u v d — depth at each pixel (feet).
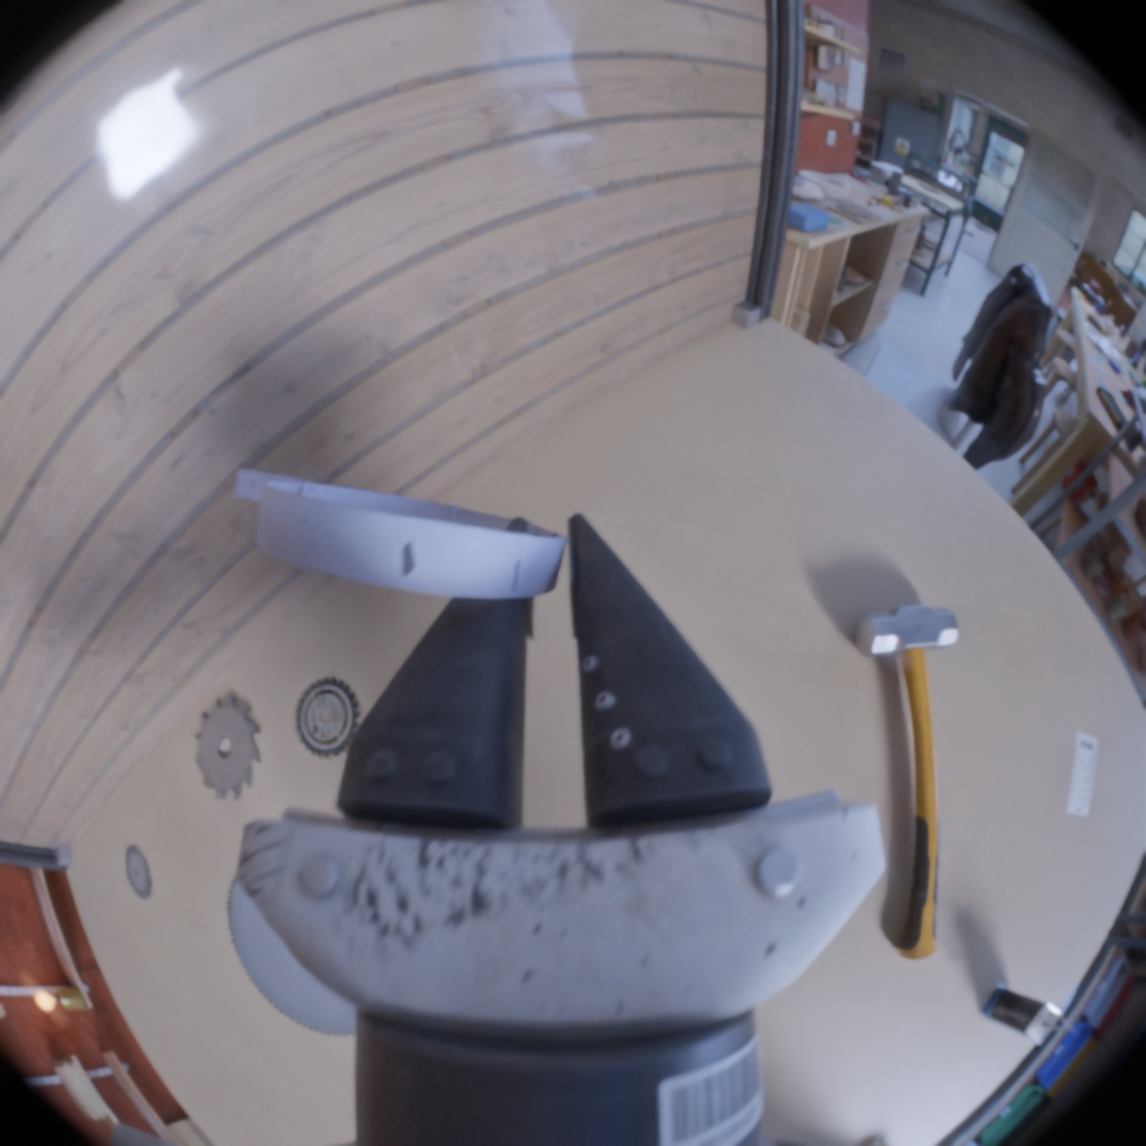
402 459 1.590
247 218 0.633
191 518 1.103
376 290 1.037
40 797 0.953
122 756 1.376
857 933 0.921
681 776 0.189
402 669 0.254
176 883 1.196
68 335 0.460
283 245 0.756
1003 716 1.108
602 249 1.383
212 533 1.201
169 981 0.919
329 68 0.420
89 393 0.604
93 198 0.280
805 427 1.798
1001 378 2.304
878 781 1.146
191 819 1.344
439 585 0.257
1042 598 1.250
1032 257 6.055
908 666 1.206
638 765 0.193
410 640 1.599
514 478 1.857
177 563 1.154
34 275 0.273
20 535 0.591
